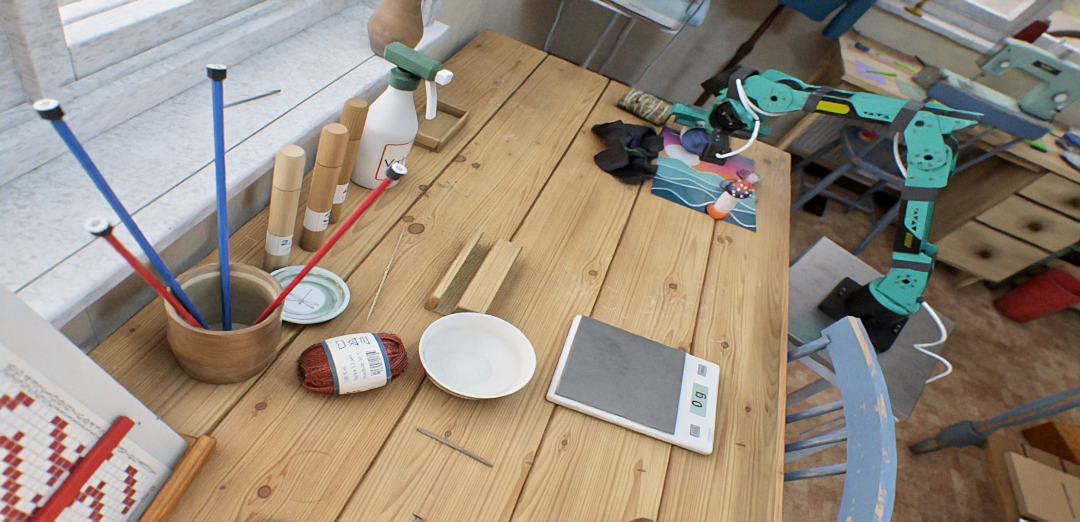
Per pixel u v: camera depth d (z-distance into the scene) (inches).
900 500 68.44
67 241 20.68
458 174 38.31
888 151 94.86
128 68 24.63
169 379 23.79
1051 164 81.59
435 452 25.15
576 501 25.57
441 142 38.38
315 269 28.70
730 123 41.66
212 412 23.43
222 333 20.50
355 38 35.71
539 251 35.68
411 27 33.36
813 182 116.66
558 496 25.48
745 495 28.38
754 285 39.92
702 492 27.77
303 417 24.43
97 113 23.49
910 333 45.28
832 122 106.30
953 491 71.96
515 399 28.15
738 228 44.07
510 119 44.66
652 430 28.53
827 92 38.04
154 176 23.83
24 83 20.94
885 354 42.54
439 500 23.81
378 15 33.03
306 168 36.17
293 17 32.60
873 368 32.02
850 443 30.50
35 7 18.91
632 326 33.80
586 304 33.87
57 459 16.31
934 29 91.97
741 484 28.74
